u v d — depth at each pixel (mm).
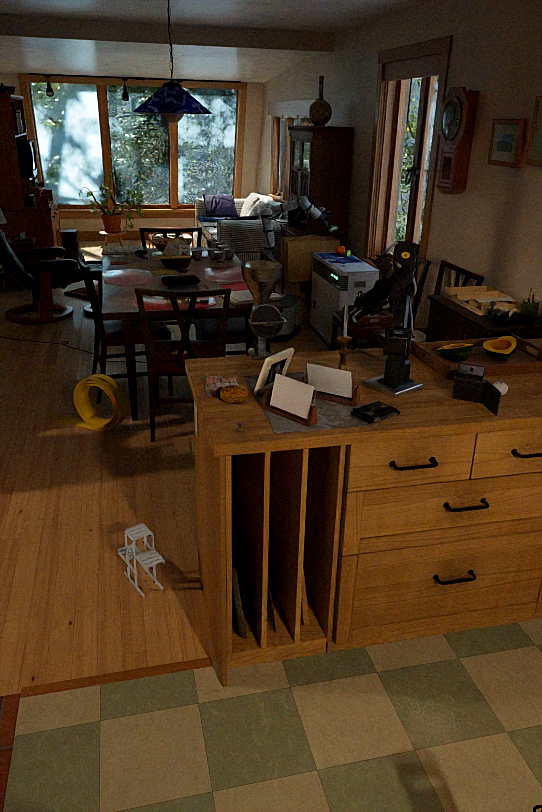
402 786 1858
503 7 3561
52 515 3063
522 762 1937
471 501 2099
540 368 2340
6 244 5485
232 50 6235
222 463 1826
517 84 3487
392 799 1822
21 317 5814
